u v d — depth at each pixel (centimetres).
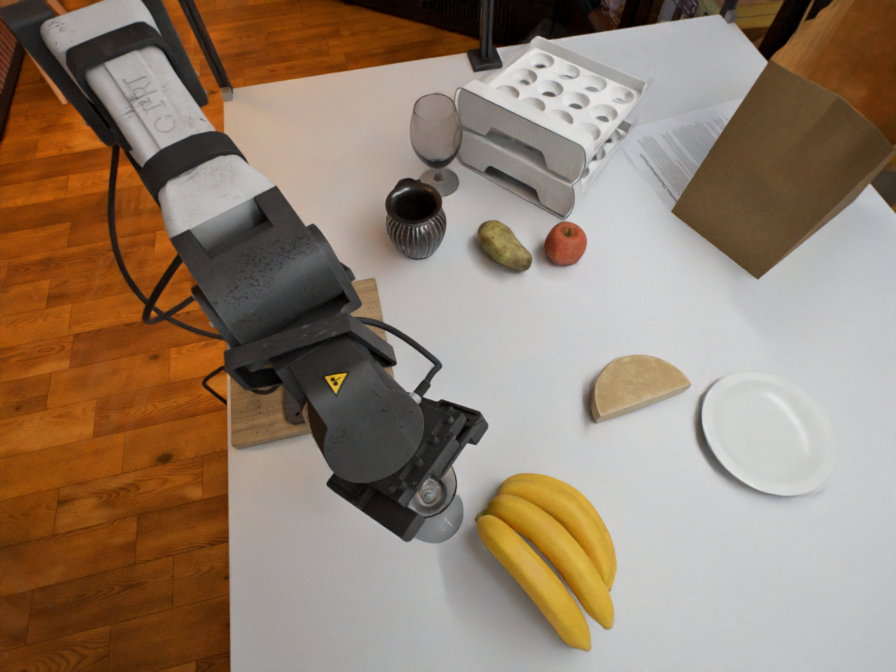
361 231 80.2
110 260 188.8
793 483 59.1
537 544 50.7
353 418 24.9
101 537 142.4
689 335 70.6
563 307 73.0
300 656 53.1
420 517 34.6
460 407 39.2
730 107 92.9
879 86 70.7
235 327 26.6
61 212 200.4
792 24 106.5
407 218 78.2
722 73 97.6
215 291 25.9
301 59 245.1
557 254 73.1
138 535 142.6
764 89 59.6
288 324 29.4
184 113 29.4
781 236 67.3
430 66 99.9
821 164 58.5
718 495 60.3
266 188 28.3
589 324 71.6
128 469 151.5
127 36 30.0
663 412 65.3
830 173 58.0
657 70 98.3
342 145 89.6
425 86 97.0
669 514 59.3
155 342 171.9
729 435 63.0
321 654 53.2
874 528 58.3
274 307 27.3
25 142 219.9
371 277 76.0
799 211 63.2
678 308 72.7
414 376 68.2
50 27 30.0
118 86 29.3
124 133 29.0
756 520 58.9
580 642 49.1
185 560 139.3
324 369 25.1
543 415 65.3
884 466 61.7
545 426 64.6
